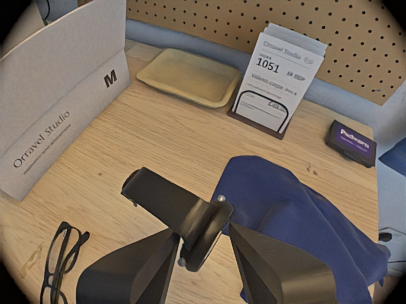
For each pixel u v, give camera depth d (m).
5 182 0.229
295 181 0.292
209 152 0.347
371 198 0.328
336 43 0.336
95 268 0.065
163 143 0.347
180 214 0.102
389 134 0.437
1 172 0.219
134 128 0.358
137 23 0.492
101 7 0.241
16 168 0.241
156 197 0.109
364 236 0.269
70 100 0.292
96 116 0.362
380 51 0.309
